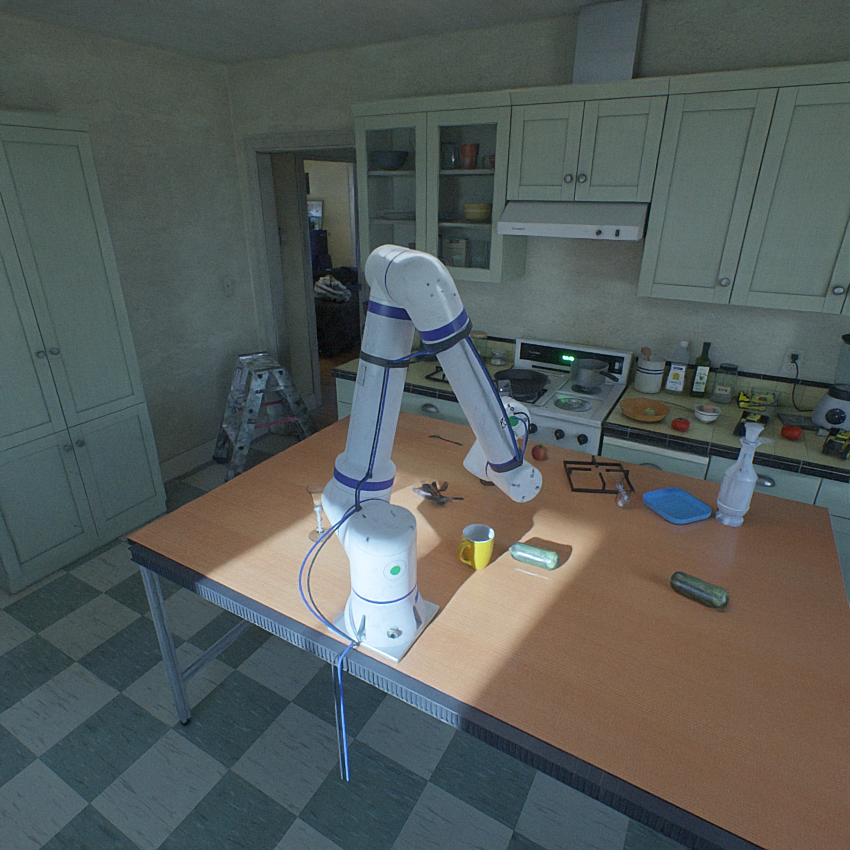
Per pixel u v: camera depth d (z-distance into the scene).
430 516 1.771
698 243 2.170
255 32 2.688
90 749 1.903
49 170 2.372
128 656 2.280
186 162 3.293
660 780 0.983
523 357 2.967
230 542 1.637
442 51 2.719
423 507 1.821
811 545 1.636
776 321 2.409
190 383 3.643
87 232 2.560
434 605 1.377
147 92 3.006
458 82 2.732
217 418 3.906
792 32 2.061
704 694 1.151
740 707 1.123
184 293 3.464
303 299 4.437
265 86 3.303
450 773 1.831
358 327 6.443
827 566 1.545
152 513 3.216
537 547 1.542
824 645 1.277
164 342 3.411
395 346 1.228
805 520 1.760
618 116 2.156
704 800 0.952
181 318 3.482
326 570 1.519
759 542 1.649
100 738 1.941
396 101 2.548
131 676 2.188
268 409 4.324
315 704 2.073
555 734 1.065
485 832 1.664
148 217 3.156
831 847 0.884
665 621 1.346
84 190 2.512
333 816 1.704
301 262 4.330
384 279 1.152
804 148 1.909
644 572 1.517
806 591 1.448
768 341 2.450
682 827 0.915
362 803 1.741
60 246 2.472
